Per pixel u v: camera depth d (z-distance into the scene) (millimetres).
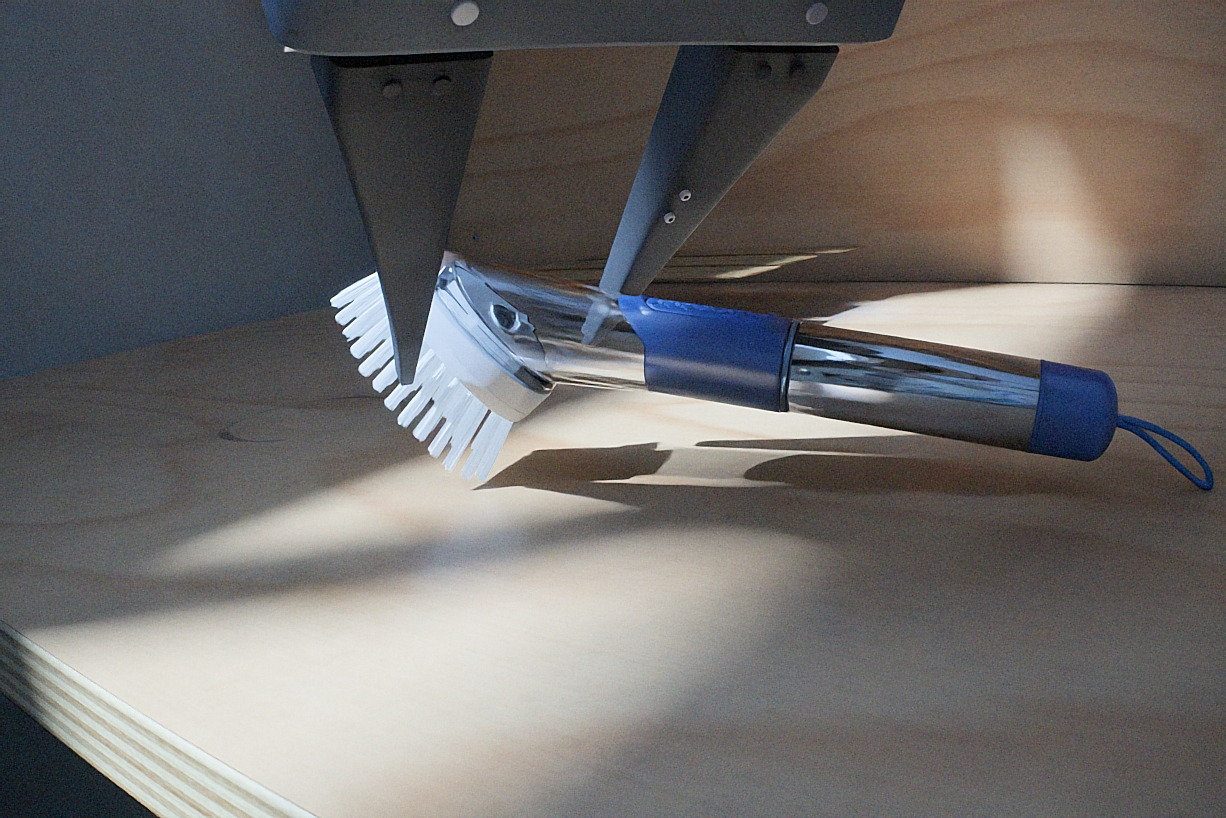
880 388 266
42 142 794
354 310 319
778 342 275
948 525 251
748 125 262
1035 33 660
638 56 866
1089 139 655
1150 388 367
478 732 174
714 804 147
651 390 295
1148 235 645
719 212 853
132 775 198
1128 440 304
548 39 201
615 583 237
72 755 844
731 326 280
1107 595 199
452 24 188
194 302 935
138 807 901
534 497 309
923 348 267
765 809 144
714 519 274
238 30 945
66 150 813
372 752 169
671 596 226
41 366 812
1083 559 219
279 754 170
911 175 743
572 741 169
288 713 185
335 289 1074
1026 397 253
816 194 795
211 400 535
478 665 200
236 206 965
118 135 853
